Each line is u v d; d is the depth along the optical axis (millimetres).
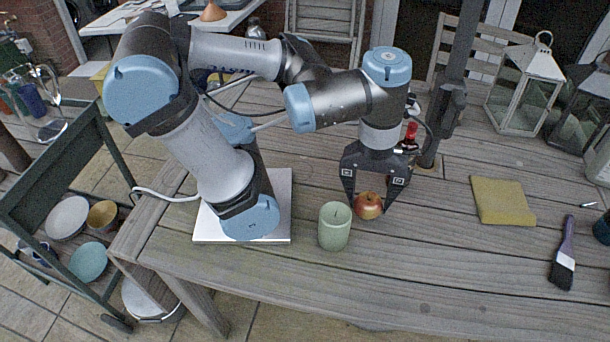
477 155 809
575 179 752
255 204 425
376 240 636
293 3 1650
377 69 356
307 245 628
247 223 450
